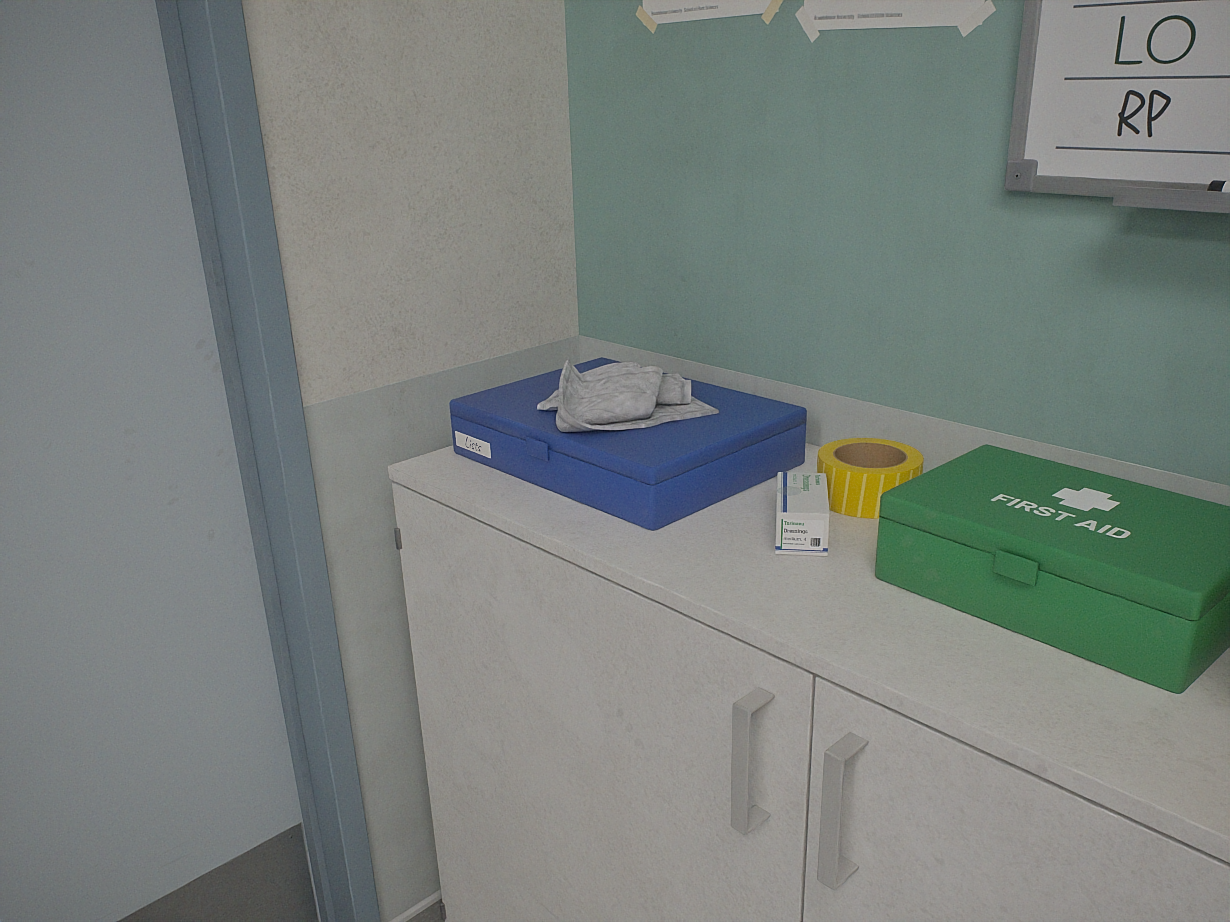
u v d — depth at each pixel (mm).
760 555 995
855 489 1059
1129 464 1001
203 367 1245
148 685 1299
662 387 1194
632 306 1442
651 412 1142
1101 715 740
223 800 1418
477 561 1167
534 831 1250
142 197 1148
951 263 1078
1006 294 1044
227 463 1298
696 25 1227
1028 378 1052
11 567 1150
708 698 941
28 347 1106
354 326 1275
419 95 1257
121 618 1253
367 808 1485
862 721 812
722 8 1192
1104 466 1019
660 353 1428
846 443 1132
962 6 993
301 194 1184
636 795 1069
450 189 1321
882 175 1106
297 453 1251
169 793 1358
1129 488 906
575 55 1384
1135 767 686
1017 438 1078
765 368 1300
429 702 1357
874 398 1194
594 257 1470
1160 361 955
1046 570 810
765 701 868
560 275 1487
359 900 1506
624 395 1144
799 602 907
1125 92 899
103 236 1130
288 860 1521
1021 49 948
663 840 1057
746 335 1307
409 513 1250
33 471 1141
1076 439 1034
